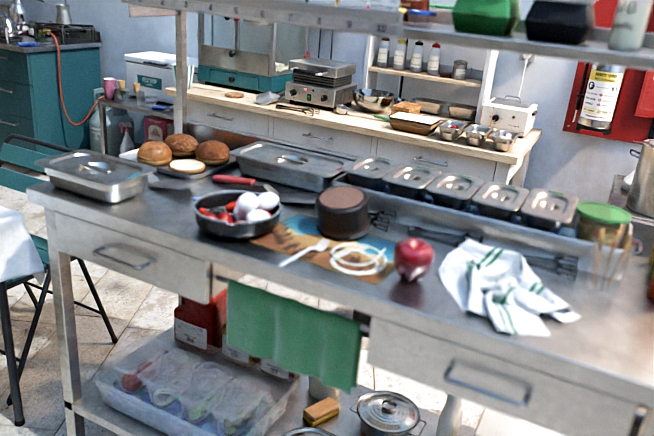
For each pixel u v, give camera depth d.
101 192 1.431
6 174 2.209
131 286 2.877
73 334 1.693
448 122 2.799
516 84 3.144
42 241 2.240
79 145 4.336
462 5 1.280
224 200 1.446
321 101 3.040
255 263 1.240
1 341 2.398
